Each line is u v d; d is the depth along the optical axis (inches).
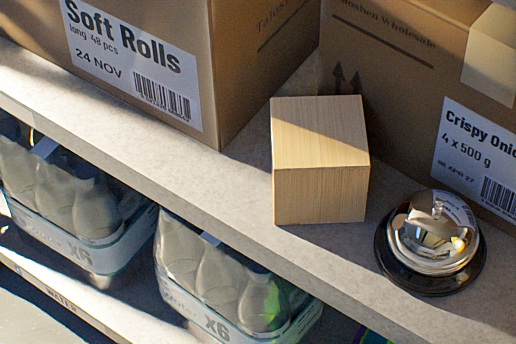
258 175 36.10
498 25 28.85
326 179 32.67
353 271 33.40
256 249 34.69
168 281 47.33
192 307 47.41
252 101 37.06
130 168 36.57
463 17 29.13
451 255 31.71
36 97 38.87
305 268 33.53
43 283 52.66
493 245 33.88
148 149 37.02
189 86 34.86
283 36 36.79
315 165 32.23
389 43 31.77
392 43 31.67
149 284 52.24
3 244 54.07
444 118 32.34
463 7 29.41
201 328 48.44
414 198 32.67
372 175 35.96
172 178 36.12
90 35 36.58
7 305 57.98
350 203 33.74
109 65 37.23
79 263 50.81
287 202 33.61
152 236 51.97
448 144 33.06
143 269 52.85
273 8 34.99
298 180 32.67
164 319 50.88
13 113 39.89
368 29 32.01
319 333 50.12
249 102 36.87
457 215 32.03
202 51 32.92
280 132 33.16
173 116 36.93
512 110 29.93
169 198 36.23
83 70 38.72
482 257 32.95
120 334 50.38
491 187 32.98
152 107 37.42
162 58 34.69
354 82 34.31
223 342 47.71
